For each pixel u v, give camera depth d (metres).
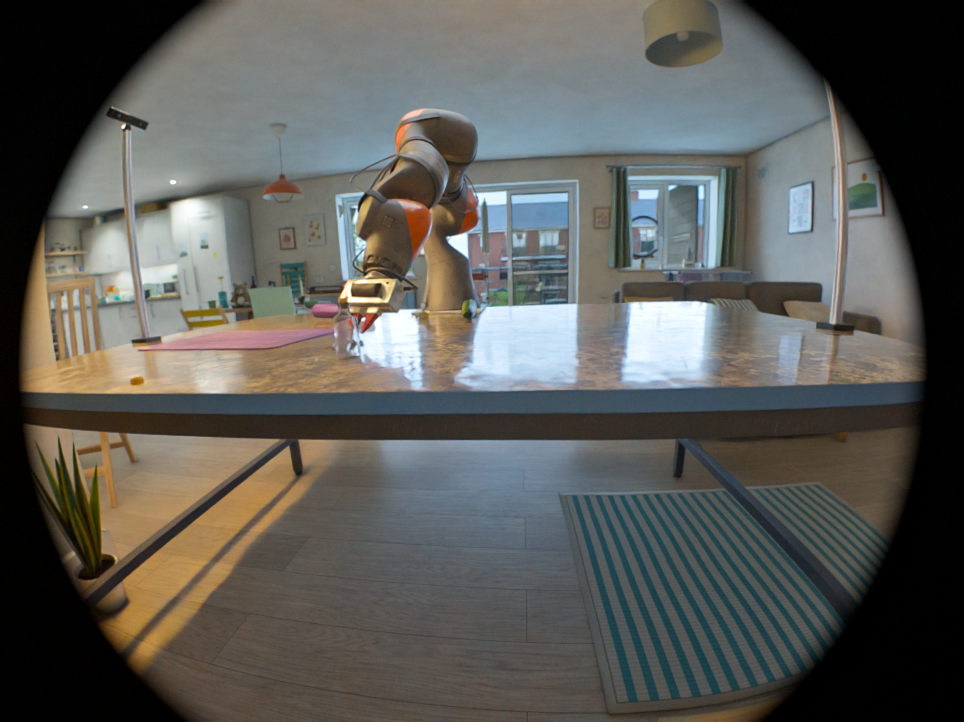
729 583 1.096
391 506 1.637
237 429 0.491
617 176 4.797
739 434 0.433
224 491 1.379
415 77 2.719
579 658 0.913
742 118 3.381
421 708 0.802
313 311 1.401
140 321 1.046
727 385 0.419
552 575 1.211
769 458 1.857
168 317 5.333
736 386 0.414
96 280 5.896
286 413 0.468
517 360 0.592
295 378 0.533
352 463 2.045
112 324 5.483
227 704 0.773
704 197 4.946
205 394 0.474
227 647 0.940
